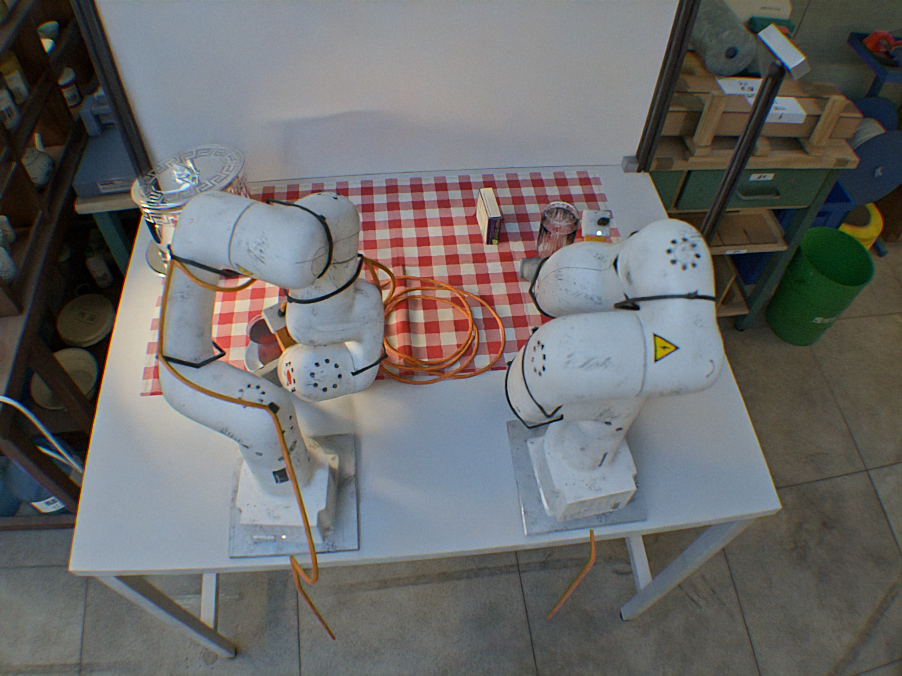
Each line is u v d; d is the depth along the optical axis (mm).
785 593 1696
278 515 859
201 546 913
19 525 1617
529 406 673
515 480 991
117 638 1580
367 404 1062
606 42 1179
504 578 1726
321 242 678
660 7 1124
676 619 1660
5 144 1264
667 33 1170
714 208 1043
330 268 756
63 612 1607
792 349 2199
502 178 1391
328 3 1066
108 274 2064
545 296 773
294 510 864
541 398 617
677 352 559
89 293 2070
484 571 1736
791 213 2062
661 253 577
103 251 2099
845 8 1960
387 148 1339
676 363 560
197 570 902
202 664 1559
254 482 882
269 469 796
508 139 1351
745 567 1744
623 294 653
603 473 907
